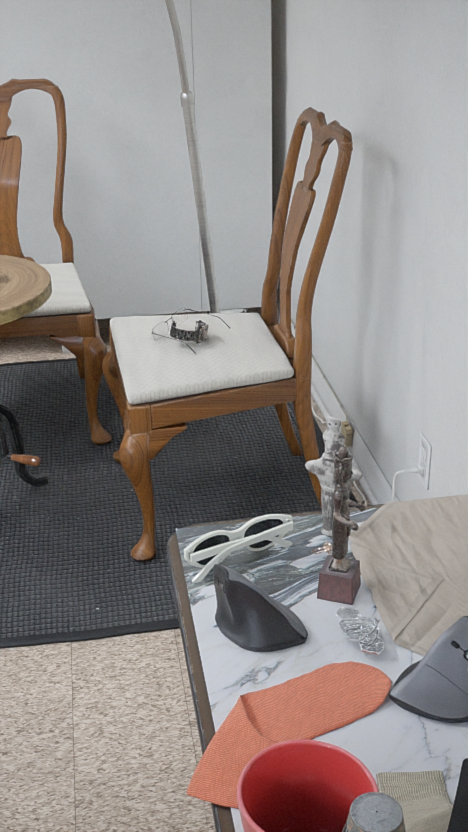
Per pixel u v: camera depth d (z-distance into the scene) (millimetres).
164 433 2334
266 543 1207
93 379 2930
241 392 2380
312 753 794
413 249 2249
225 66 3343
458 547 1201
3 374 3524
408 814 837
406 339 2357
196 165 2980
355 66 2574
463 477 2061
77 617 2282
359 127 2588
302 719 945
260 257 3653
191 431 3101
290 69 3335
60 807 1797
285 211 2618
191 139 2939
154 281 3630
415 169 2187
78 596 2353
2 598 2352
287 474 2850
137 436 2323
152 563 2469
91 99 3322
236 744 914
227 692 985
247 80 3374
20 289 2404
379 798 633
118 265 3583
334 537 1081
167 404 2317
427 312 2193
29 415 3226
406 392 2393
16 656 2173
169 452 2982
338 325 2996
